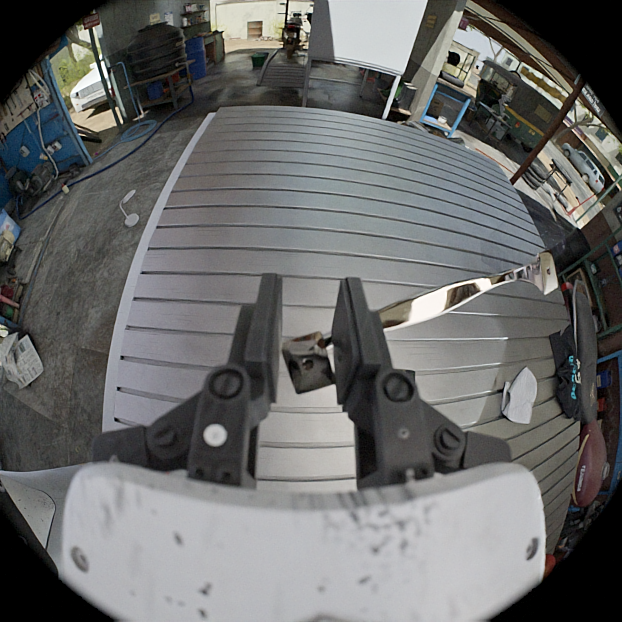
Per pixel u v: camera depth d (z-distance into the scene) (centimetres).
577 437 35.8
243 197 52.8
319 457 35.0
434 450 5.1
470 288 11.1
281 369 39.9
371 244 50.8
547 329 48.5
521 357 44.4
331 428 37.0
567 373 41.8
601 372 108.8
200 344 40.1
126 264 142.8
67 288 137.4
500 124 310.0
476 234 56.9
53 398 104.5
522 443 36.3
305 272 46.8
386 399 5.6
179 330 41.0
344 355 7.7
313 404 38.2
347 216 53.1
